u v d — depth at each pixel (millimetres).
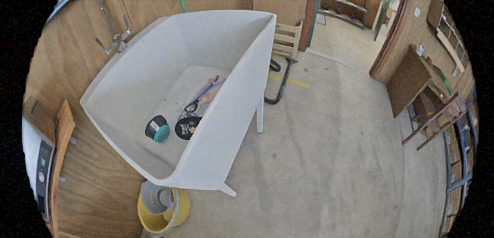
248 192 939
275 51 1601
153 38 471
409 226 537
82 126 323
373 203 790
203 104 615
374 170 925
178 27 559
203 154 241
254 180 979
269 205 889
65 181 201
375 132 1094
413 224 524
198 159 227
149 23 499
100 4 172
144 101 547
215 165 327
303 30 1407
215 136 271
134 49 407
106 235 383
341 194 876
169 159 501
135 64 441
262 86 585
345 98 1291
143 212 657
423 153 886
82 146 328
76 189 262
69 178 231
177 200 694
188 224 821
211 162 294
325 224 783
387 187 827
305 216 831
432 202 522
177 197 702
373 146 1030
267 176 988
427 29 406
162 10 525
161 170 274
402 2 462
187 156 188
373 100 1278
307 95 1313
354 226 731
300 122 1180
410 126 1085
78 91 272
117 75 376
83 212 268
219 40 577
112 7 258
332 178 944
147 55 481
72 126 153
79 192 278
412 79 819
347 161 994
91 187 365
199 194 934
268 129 1162
